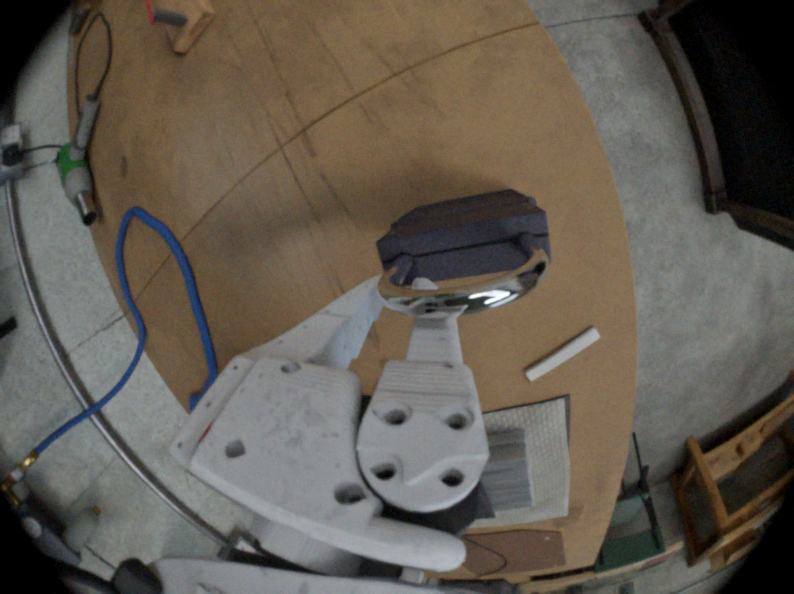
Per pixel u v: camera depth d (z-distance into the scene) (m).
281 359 0.058
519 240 0.100
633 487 1.423
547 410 0.249
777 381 0.684
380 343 0.267
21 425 0.142
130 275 0.360
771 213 0.326
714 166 0.587
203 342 0.330
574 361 0.224
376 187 0.208
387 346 0.266
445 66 0.156
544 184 0.175
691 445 1.050
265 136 0.209
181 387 0.452
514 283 0.068
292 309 0.278
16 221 0.182
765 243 0.555
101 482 0.259
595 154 0.154
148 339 0.423
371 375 0.287
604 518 0.326
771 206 0.317
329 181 0.214
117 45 0.177
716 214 0.623
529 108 0.155
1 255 0.154
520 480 0.247
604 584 0.926
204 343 0.331
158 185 0.262
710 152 0.572
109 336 0.394
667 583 0.573
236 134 0.214
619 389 0.221
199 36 0.170
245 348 0.327
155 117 0.223
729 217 0.633
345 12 0.148
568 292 0.202
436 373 0.054
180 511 0.371
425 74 0.162
